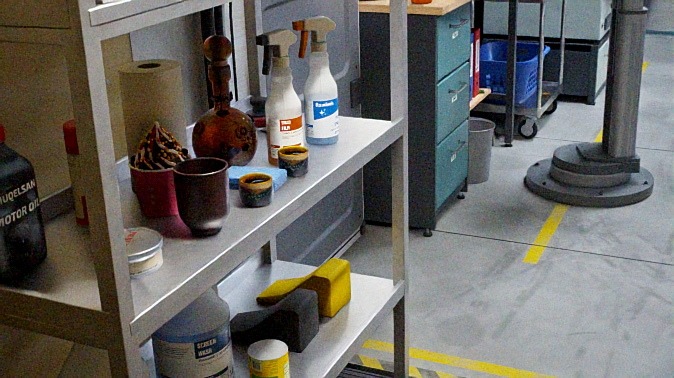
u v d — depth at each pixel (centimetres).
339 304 201.4
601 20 490.5
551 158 407.9
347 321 197.5
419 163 333.6
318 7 282.9
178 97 158.5
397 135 195.2
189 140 189.1
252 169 166.6
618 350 260.5
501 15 511.4
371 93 332.2
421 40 316.8
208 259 131.1
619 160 371.6
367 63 328.7
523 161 419.5
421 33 315.9
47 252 140.1
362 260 324.1
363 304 204.6
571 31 497.6
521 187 387.7
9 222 128.5
